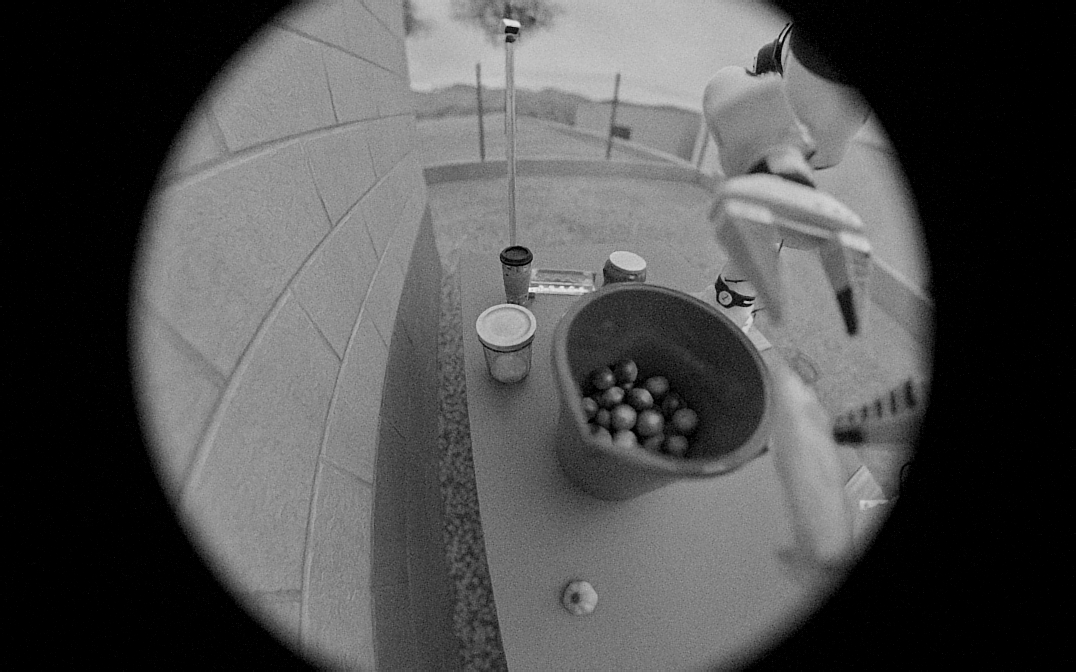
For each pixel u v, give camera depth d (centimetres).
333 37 36.8
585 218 302.5
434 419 116.9
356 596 28.9
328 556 27.3
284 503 23.4
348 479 39.9
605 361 46.3
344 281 52.0
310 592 21.0
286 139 30.1
